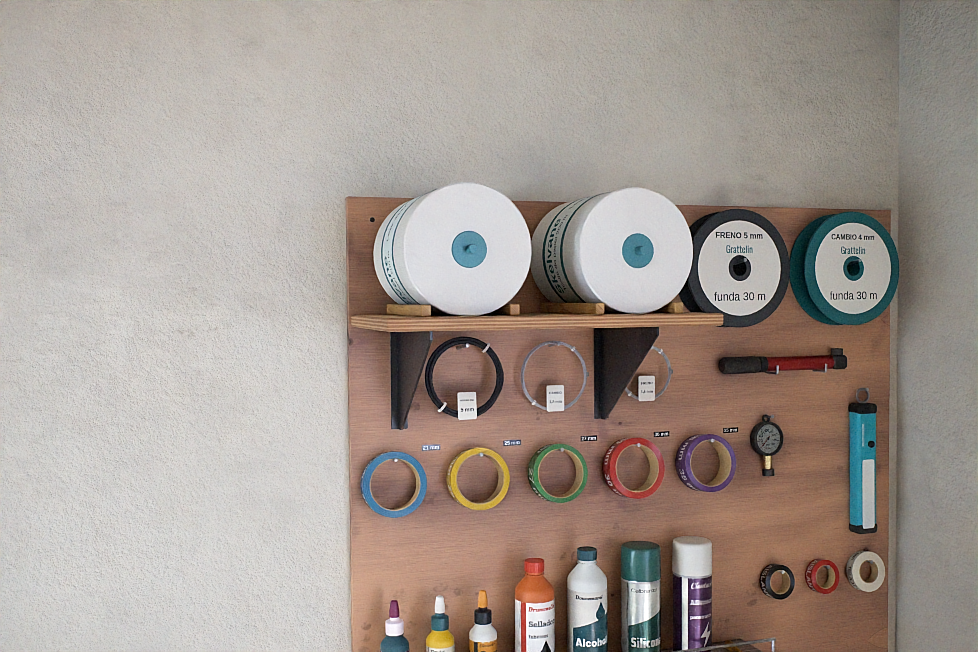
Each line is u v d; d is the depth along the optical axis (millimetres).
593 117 1617
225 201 1435
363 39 1492
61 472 1376
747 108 1709
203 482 1438
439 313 1354
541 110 1587
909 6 1781
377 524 1504
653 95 1650
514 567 1578
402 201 1501
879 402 1796
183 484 1429
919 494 1780
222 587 1451
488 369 1553
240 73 1436
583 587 1528
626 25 1631
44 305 1362
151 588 1419
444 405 1486
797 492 1745
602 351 1603
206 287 1430
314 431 1487
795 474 1743
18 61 1342
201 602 1442
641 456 1644
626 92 1634
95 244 1381
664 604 1667
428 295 1285
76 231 1372
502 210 1313
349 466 1500
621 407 1630
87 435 1385
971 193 1652
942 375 1721
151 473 1414
